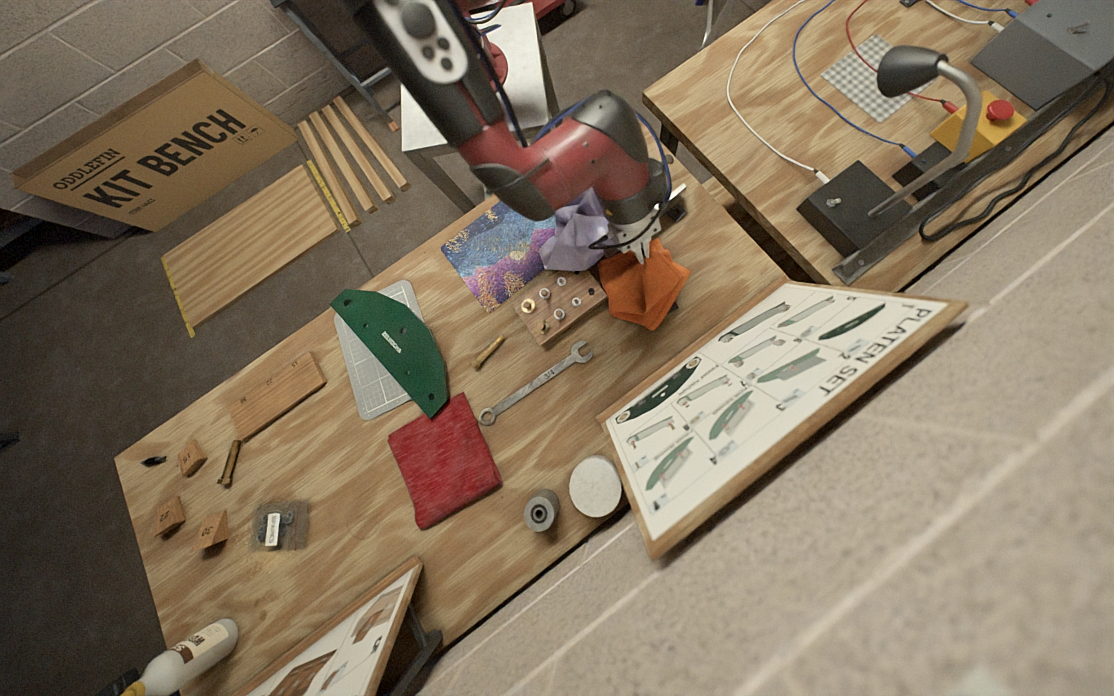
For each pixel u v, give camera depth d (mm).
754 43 904
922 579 212
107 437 1770
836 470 360
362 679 509
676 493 451
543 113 989
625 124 475
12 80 1429
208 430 796
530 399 745
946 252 782
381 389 777
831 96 847
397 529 709
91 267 2028
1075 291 358
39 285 2032
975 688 154
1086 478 201
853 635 210
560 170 461
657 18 2067
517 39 1061
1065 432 234
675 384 667
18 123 1523
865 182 732
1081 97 663
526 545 680
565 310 759
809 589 259
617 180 519
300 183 1995
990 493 235
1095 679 137
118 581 1599
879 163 796
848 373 448
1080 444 220
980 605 182
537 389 749
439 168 1139
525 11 1084
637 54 2020
